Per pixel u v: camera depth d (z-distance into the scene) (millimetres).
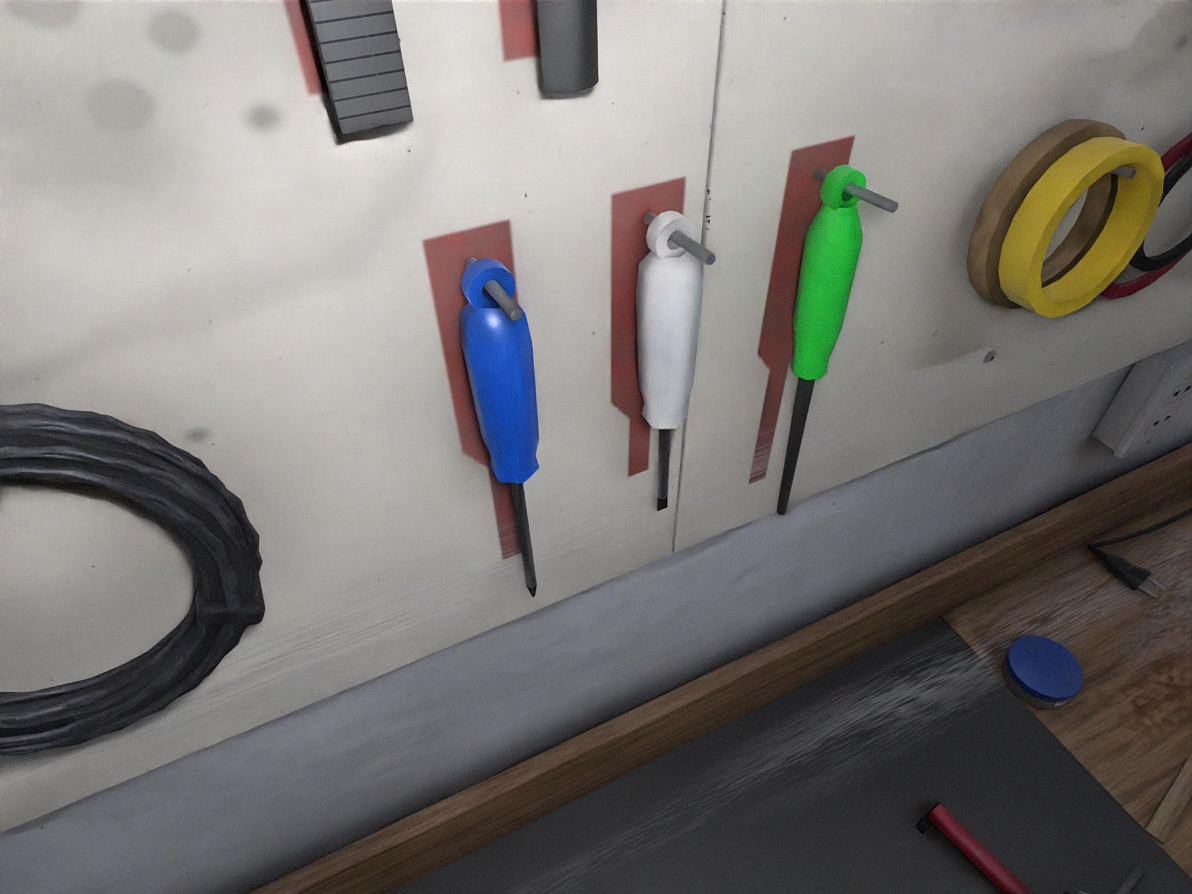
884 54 330
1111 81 408
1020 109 391
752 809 713
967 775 732
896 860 680
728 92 308
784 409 466
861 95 339
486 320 291
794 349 404
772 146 335
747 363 422
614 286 345
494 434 327
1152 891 660
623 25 271
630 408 402
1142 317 606
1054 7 357
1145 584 885
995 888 663
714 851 687
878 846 689
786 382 450
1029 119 398
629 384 390
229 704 410
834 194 339
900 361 490
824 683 802
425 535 394
